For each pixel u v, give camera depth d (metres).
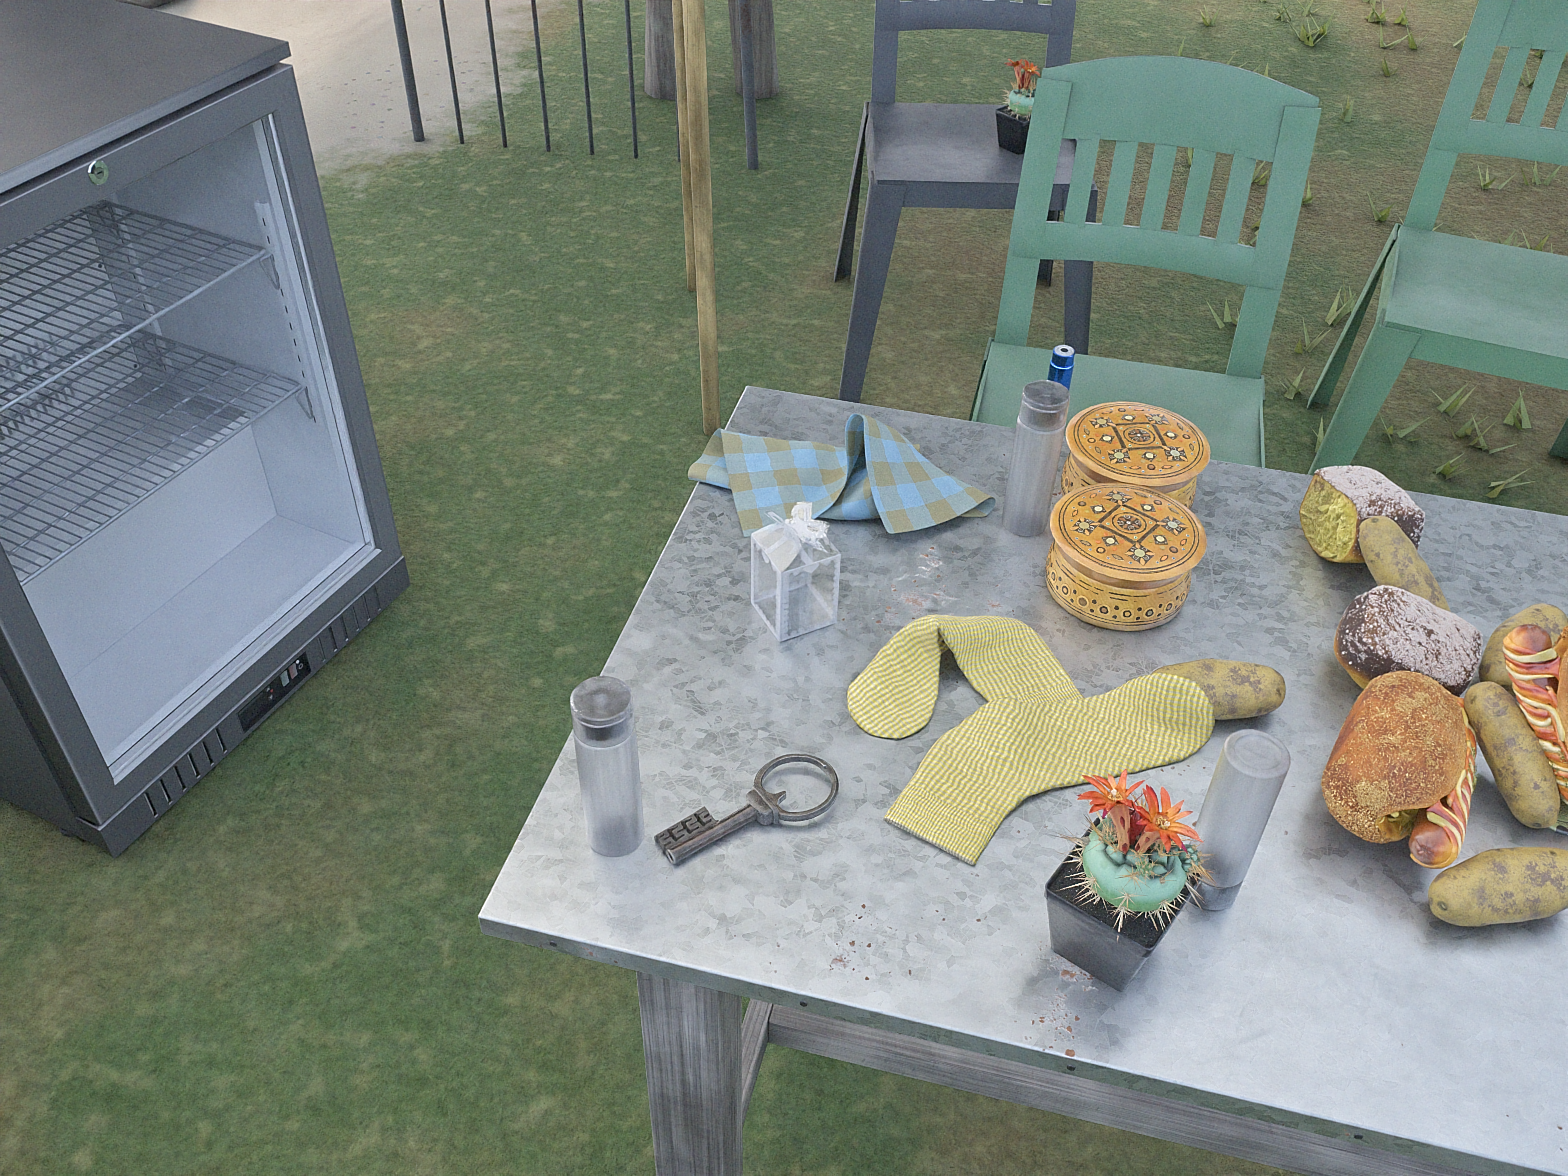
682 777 0.934
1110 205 1.814
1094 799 0.734
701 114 2.071
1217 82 1.728
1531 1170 0.742
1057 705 0.977
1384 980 0.825
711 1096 1.029
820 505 1.145
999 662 1.015
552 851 0.885
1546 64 2.060
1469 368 1.972
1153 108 1.757
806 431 1.241
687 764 0.942
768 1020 1.420
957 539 1.130
